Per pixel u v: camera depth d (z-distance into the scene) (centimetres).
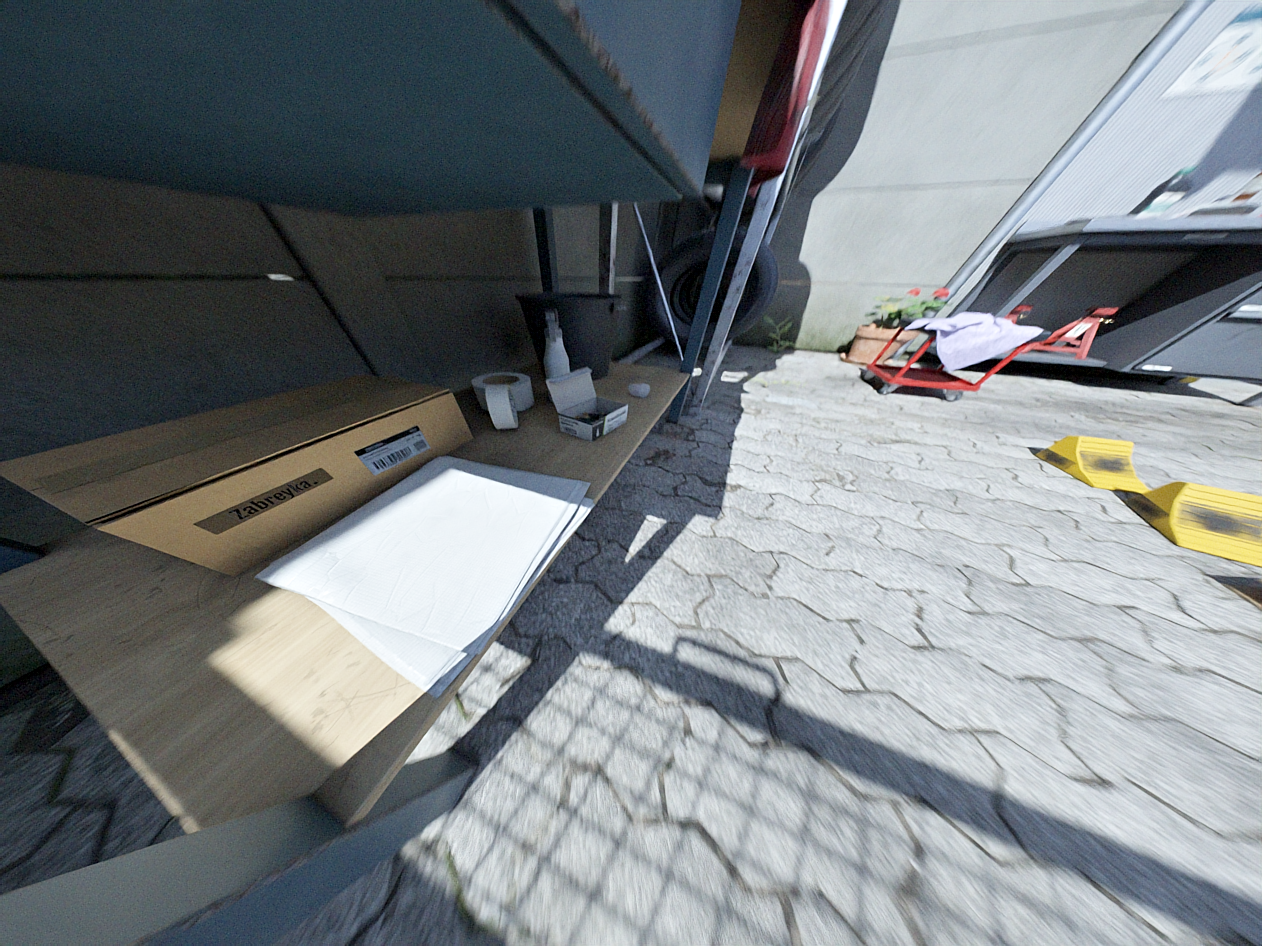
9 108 14.2
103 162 21.5
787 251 187.4
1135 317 144.8
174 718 19.1
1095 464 81.4
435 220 61.6
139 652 22.3
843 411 120.8
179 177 24.8
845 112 143.4
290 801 15.3
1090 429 111.0
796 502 70.6
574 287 117.0
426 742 33.3
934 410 124.0
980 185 144.4
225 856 11.4
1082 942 23.9
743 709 36.4
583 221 107.1
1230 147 116.1
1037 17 113.1
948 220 155.5
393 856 26.8
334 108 13.5
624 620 45.5
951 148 140.0
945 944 23.8
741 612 47.0
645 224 156.4
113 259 32.8
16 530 33.2
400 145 17.3
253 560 28.8
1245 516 60.9
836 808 29.7
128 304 34.5
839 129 147.5
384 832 18.4
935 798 30.4
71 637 23.1
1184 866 27.2
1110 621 47.0
